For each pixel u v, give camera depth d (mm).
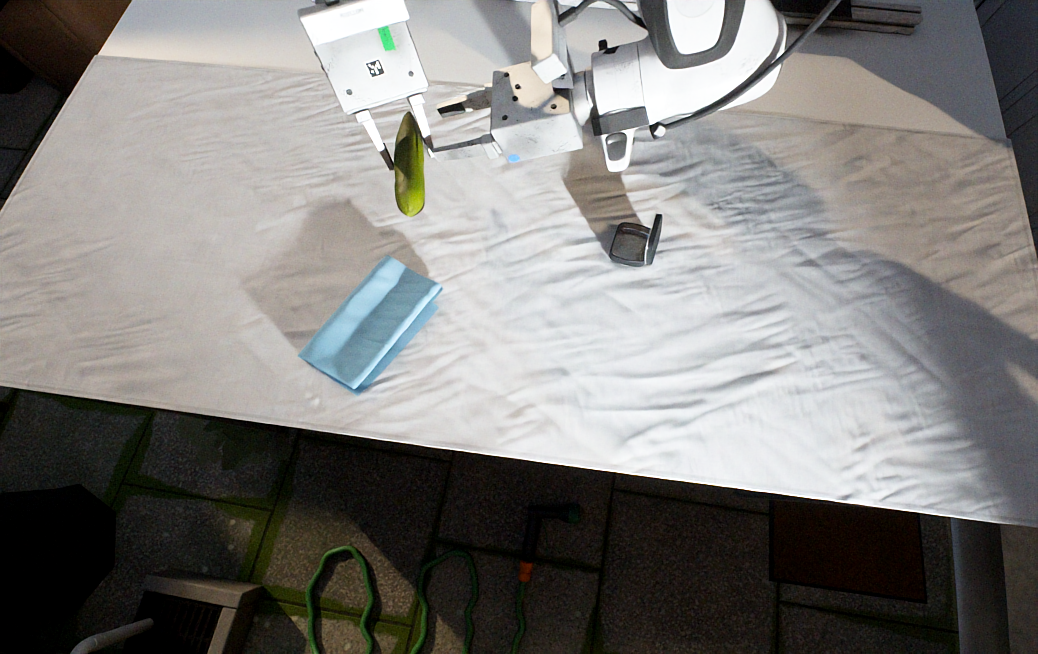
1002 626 1225
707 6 405
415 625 1247
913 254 626
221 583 1232
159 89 733
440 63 744
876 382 571
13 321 609
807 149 682
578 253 631
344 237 643
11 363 590
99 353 593
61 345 597
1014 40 1124
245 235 646
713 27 416
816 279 616
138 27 780
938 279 614
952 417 556
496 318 603
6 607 1070
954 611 1244
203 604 1186
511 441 553
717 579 1275
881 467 539
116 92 733
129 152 694
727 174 670
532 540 1275
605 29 764
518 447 551
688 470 540
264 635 1242
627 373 578
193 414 1038
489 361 584
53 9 1391
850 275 617
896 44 748
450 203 659
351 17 416
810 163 674
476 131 699
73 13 1429
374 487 1361
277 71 742
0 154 1765
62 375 584
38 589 1130
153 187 674
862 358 581
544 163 679
